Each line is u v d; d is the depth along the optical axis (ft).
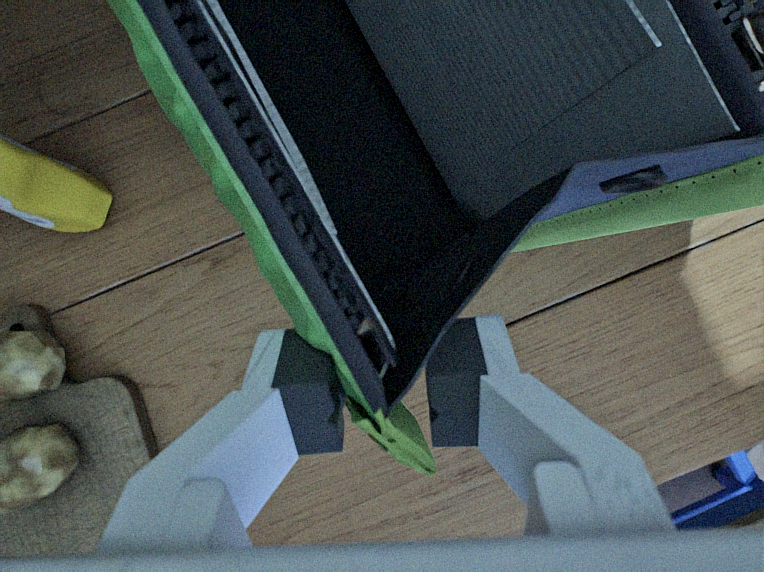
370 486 1.275
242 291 1.356
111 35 1.470
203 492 0.209
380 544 0.165
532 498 0.207
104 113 1.443
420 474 1.270
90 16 1.482
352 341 0.227
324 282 0.225
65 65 1.469
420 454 0.230
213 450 0.229
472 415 0.274
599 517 0.185
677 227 1.295
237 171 0.226
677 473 1.229
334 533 1.269
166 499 0.208
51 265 1.402
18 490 1.145
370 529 1.264
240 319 1.348
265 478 0.270
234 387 1.328
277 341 0.294
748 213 1.287
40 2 1.499
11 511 1.179
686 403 1.246
